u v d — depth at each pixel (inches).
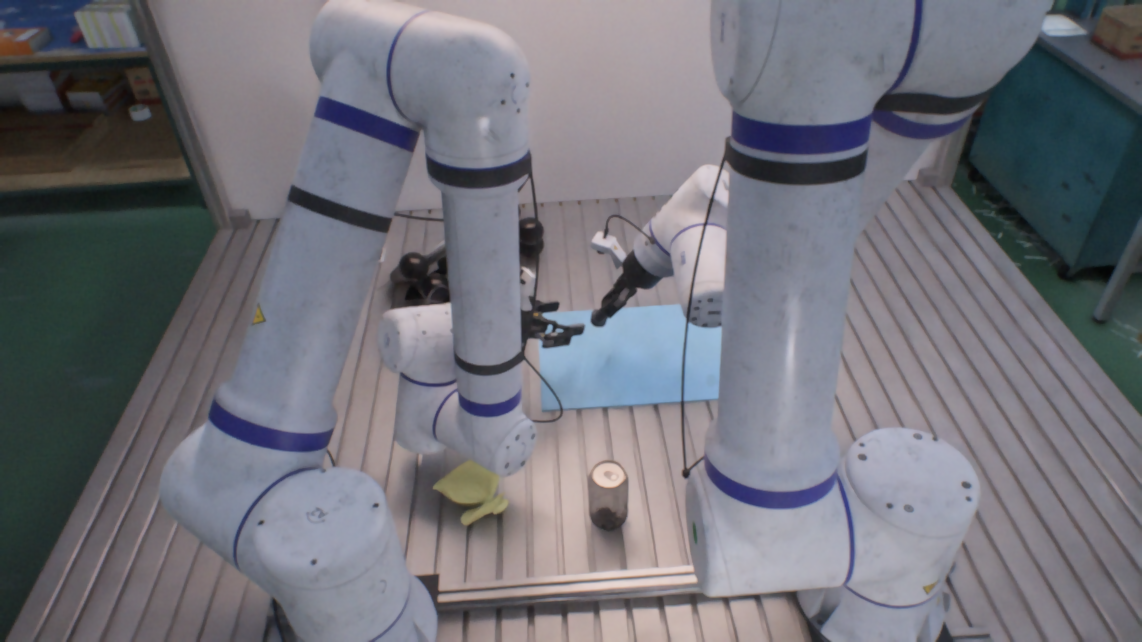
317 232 38.64
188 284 129.39
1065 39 120.75
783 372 32.93
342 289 39.72
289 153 77.10
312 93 73.48
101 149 151.46
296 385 39.88
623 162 80.13
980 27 26.65
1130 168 109.54
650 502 52.96
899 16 26.32
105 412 107.57
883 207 79.85
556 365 63.21
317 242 38.71
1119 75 110.35
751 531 36.79
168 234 141.01
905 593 39.64
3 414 107.85
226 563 50.87
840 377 61.49
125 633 46.88
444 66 35.06
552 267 73.65
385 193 39.67
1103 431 56.58
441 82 35.24
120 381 112.18
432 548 50.71
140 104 162.12
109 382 112.09
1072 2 128.16
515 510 52.78
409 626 42.20
